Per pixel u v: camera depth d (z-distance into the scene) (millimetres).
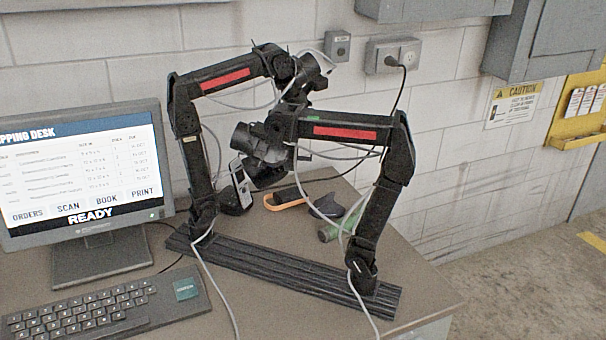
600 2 1661
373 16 1332
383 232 1353
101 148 1041
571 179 2486
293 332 1028
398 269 1218
